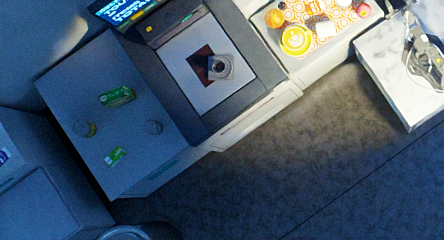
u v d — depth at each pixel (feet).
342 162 15.674
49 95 13.662
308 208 15.521
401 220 15.477
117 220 15.482
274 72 13.213
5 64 12.582
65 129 13.560
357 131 15.778
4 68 12.682
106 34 13.845
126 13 12.287
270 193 15.572
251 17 14.042
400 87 14.029
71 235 13.523
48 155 14.256
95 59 13.770
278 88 13.572
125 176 13.422
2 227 13.412
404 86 14.032
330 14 14.033
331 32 13.778
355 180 15.613
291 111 15.849
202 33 13.329
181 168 15.052
